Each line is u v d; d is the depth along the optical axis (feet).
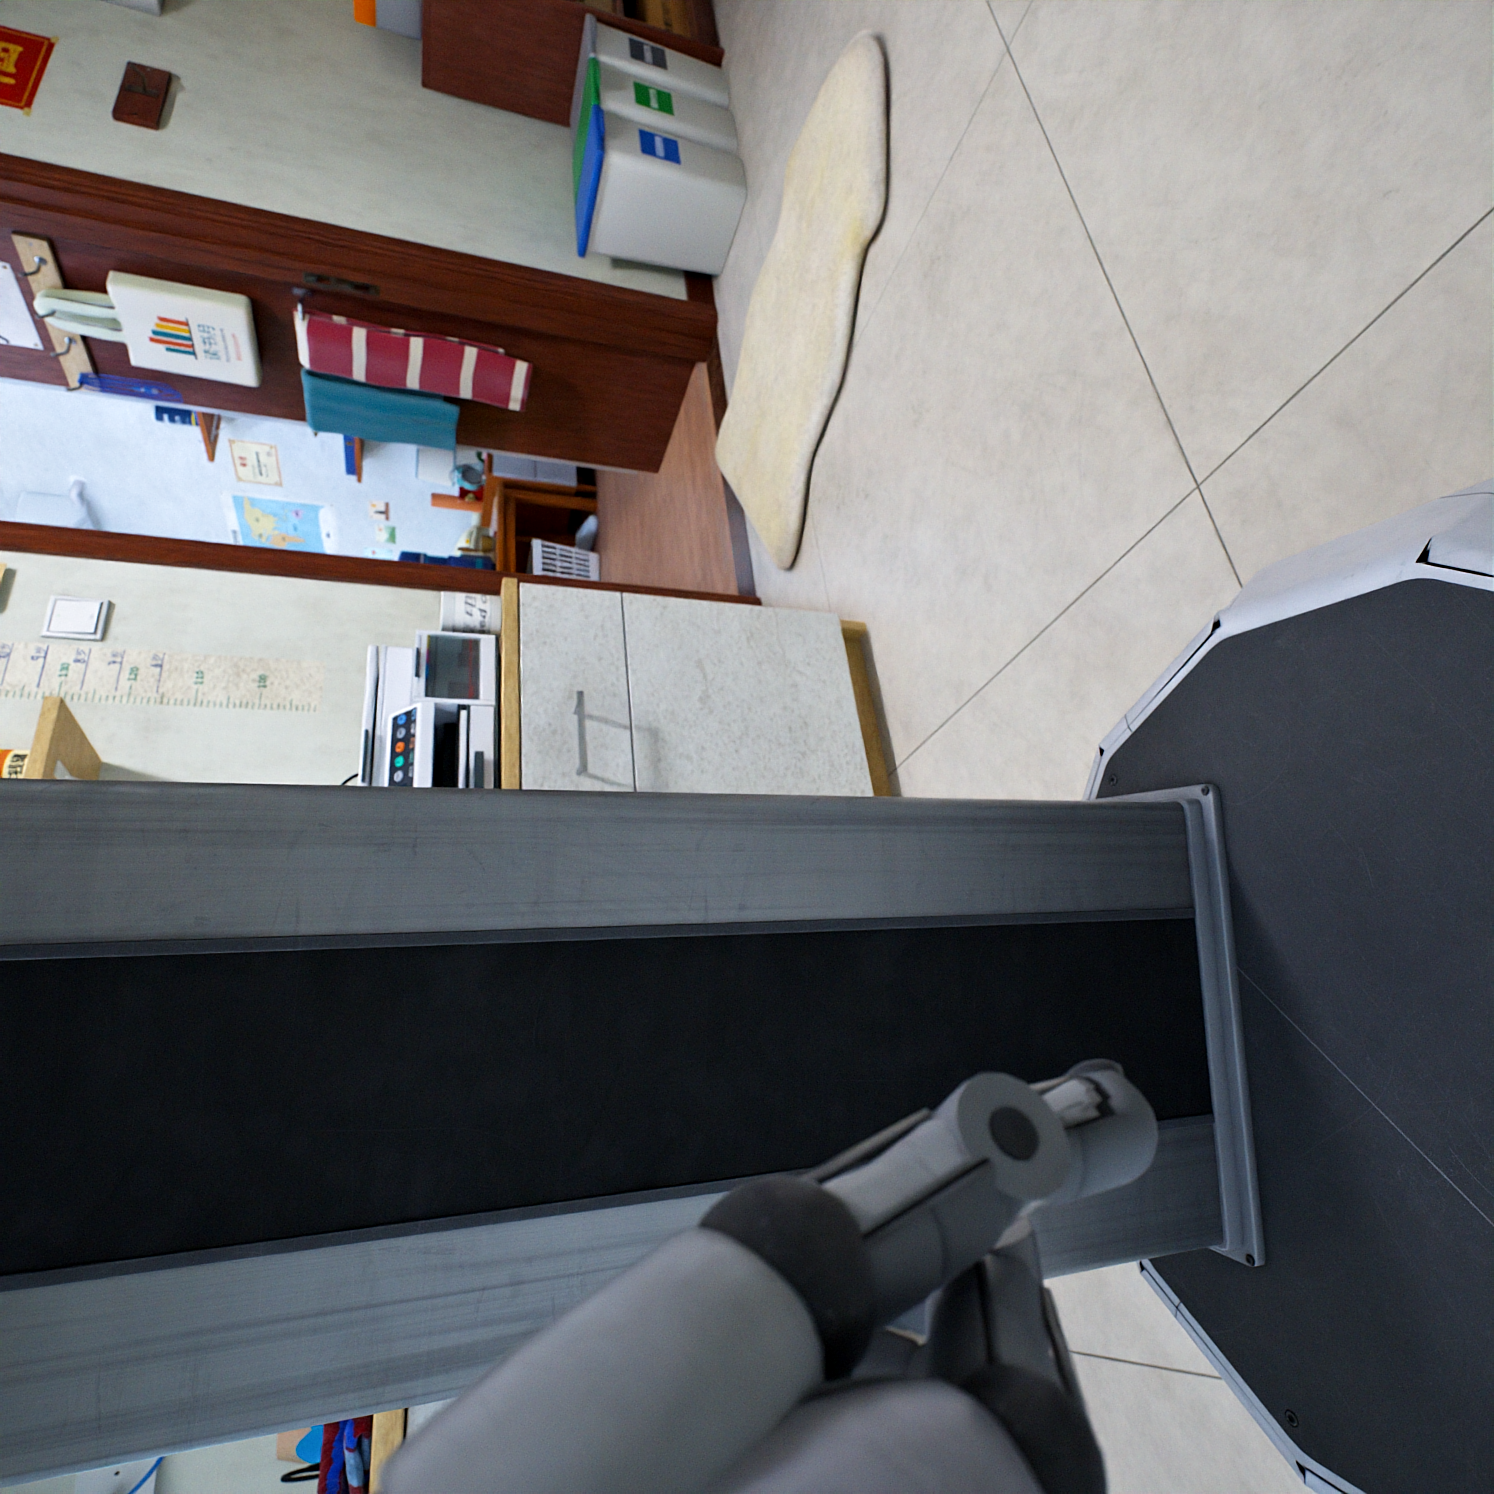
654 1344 0.269
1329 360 2.611
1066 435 3.688
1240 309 2.910
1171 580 3.133
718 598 6.847
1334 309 2.603
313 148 7.724
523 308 7.920
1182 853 1.883
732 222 7.884
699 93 8.198
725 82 8.366
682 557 9.214
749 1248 0.316
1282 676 1.770
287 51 8.182
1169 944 1.832
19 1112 1.158
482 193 8.170
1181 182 3.166
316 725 5.471
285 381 8.649
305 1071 1.274
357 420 8.834
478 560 12.921
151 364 8.079
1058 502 3.717
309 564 5.878
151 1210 1.189
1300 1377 1.671
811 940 1.567
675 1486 0.241
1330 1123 1.638
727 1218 0.330
